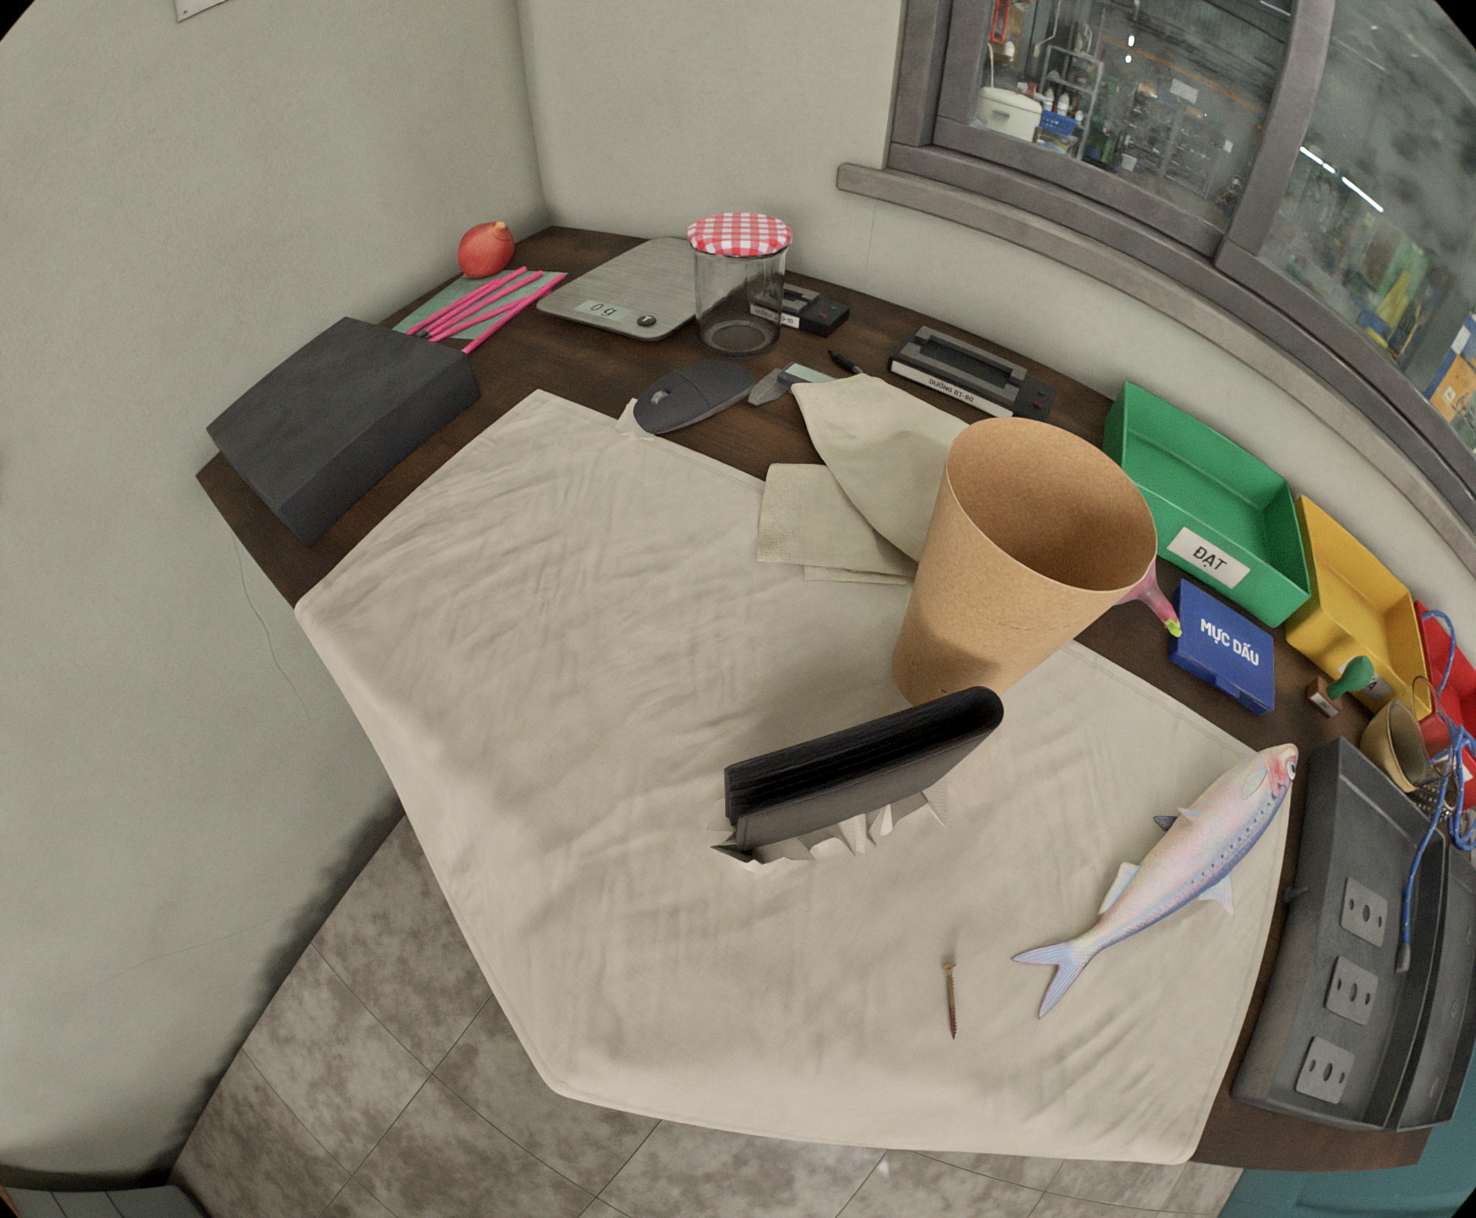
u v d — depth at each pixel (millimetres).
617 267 549
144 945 466
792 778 217
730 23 355
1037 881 247
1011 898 244
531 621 328
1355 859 219
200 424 409
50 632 296
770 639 322
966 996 219
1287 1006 164
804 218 518
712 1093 201
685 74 425
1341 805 243
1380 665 257
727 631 325
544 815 267
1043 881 247
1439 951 131
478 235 526
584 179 601
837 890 250
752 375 440
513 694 303
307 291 449
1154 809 263
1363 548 323
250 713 622
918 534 331
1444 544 259
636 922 240
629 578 344
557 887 246
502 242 542
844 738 207
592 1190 670
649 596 337
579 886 247
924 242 471
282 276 410
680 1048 207
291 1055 729
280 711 675
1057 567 250
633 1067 201
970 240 443
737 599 336
